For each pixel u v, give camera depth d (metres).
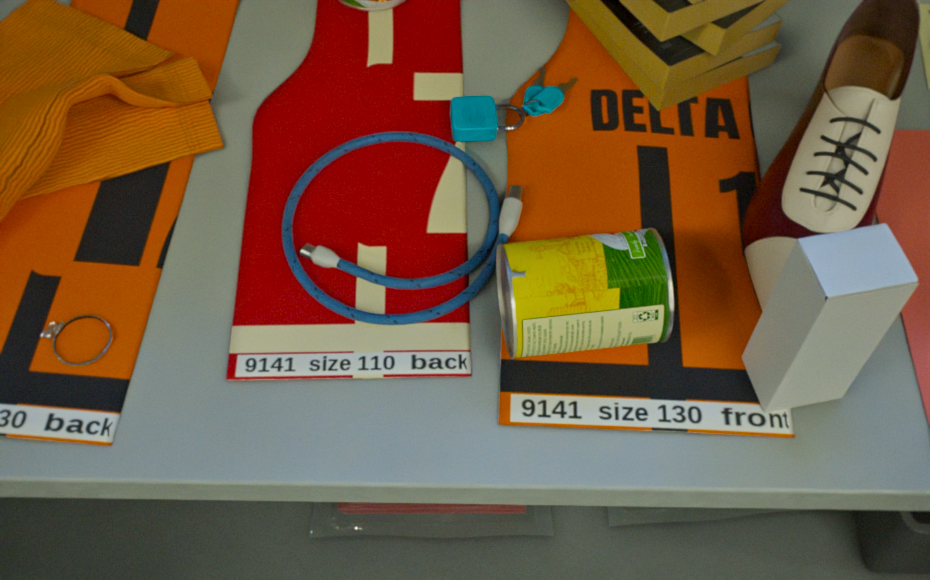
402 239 0.773
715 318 0.736
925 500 0.676
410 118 0.838
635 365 0.715
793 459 0.680
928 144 0.822
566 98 0.849
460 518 1.352
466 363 0.718
